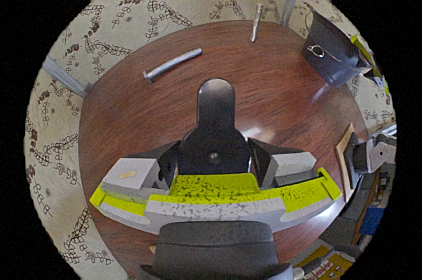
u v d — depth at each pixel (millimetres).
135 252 161
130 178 57
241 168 118
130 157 81
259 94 224
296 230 156
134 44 285
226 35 286
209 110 109
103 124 240
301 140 197
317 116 206
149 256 159
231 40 276
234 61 249
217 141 113
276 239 158
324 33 89
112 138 226
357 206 201
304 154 68
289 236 155
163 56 275
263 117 212
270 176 73
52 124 103
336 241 242
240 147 115
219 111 109
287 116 210
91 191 200
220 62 250
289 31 314
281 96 221
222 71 243
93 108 263
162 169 83
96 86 294
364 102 148
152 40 315
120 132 227
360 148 118
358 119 190
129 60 298
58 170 115
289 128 204
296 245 144
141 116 231
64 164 150
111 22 115
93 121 249
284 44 273
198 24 324
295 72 237
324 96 217
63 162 147
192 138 113
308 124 203
